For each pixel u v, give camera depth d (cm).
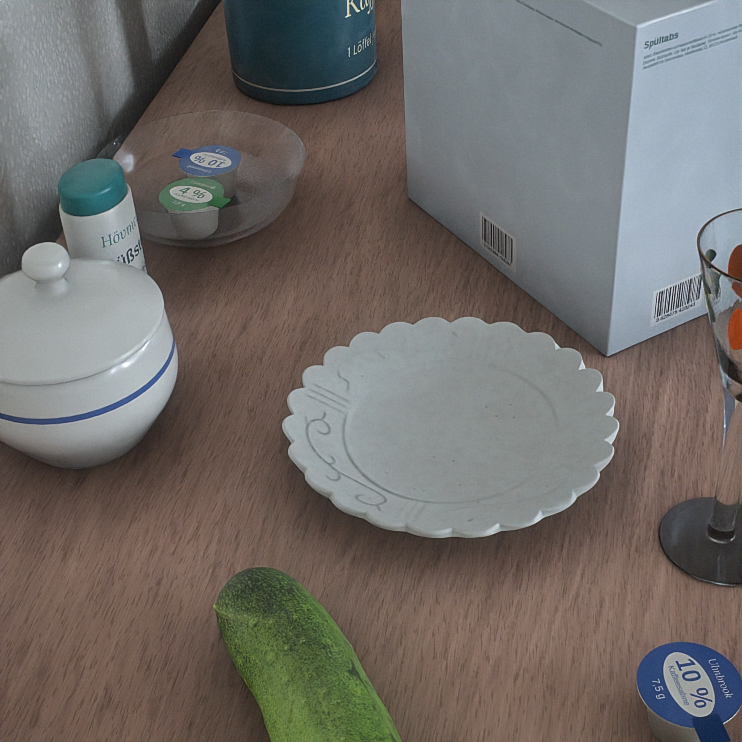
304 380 58.4
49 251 53.8
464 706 46.6
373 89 87.1
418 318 65.8
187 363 63.8
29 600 51.7
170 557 53.3
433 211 73.1
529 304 66.3
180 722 46.7
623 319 61.5
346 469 54.6
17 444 55.0
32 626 50.6
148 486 56.8
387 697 47.1
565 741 45.2
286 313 66.8
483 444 56.3
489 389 59.1
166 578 52.3
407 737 45.7
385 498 52.9
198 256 71.5
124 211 63.6
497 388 59.1
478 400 58.7
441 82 66.9
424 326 61.5
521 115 61.2
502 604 50.4
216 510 55.3
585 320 62.9
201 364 63.6
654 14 52.3
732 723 45.5
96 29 82.2
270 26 82.2
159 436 59.4
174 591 51.7
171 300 68.2
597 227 59.0
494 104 63.0
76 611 51.2
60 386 52.8
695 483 55.2
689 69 54.5
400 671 48.0
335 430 56.7
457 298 67.1
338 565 52.4
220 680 48.1
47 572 52.9
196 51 93.5
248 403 61.0
